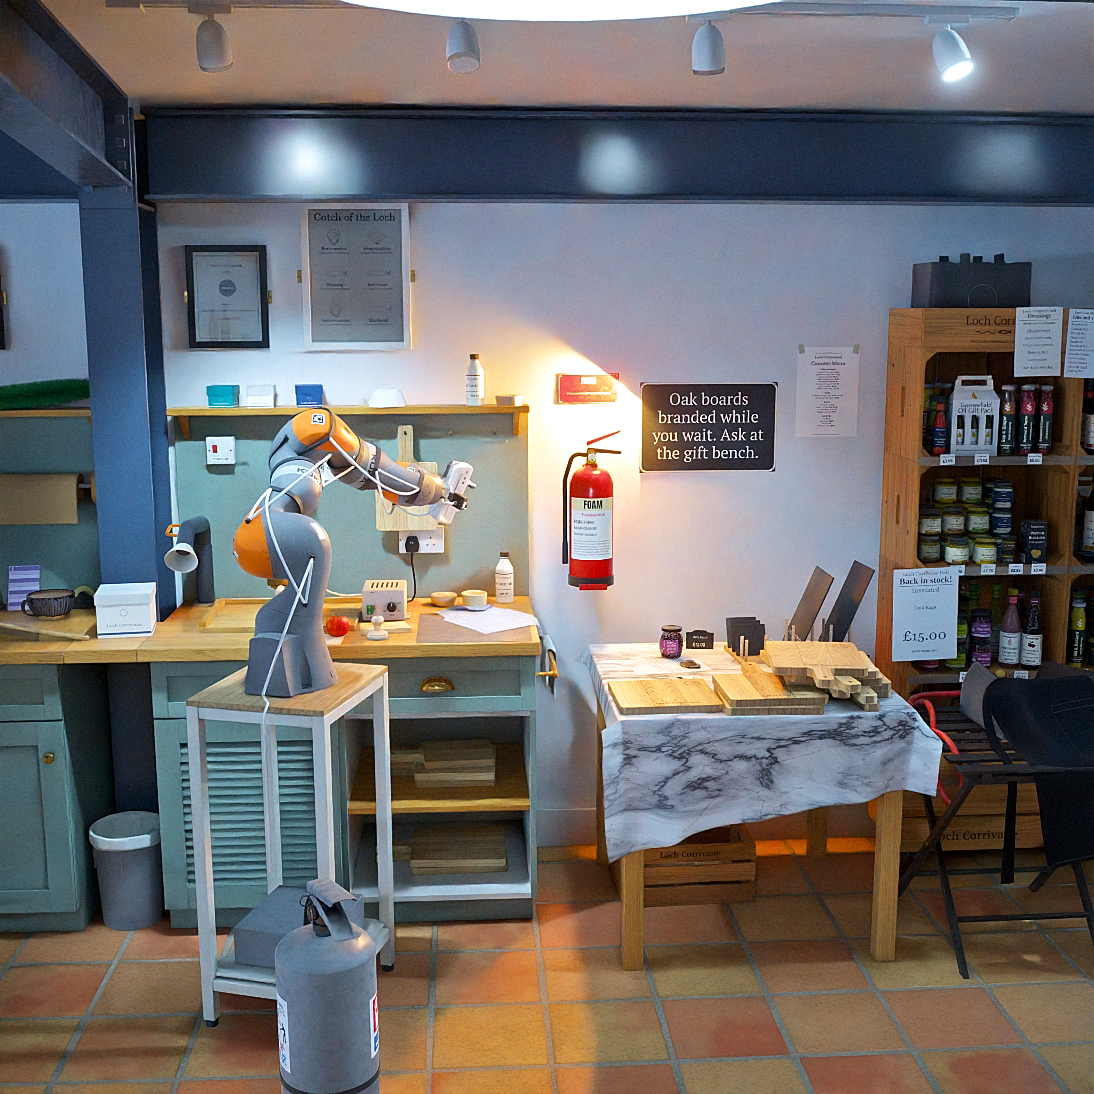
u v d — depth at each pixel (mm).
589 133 3995
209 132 3922
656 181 4033
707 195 3984
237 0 2967
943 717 3960
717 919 3985
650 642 4442
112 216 3812
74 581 4255
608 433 4310
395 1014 3442
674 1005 3485
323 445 3566
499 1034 3344
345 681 3388
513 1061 3222
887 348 4321
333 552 4294
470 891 3936
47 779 3751
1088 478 4360
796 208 4223
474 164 3989
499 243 4181
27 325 4129
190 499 4234
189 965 3702
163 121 3908
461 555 4324
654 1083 3128
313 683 3292
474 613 4092
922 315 3961
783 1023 3395
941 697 4437
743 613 4446
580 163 4009
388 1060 3227
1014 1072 3160
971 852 4475
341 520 4278
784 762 3563
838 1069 3181
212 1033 3348
